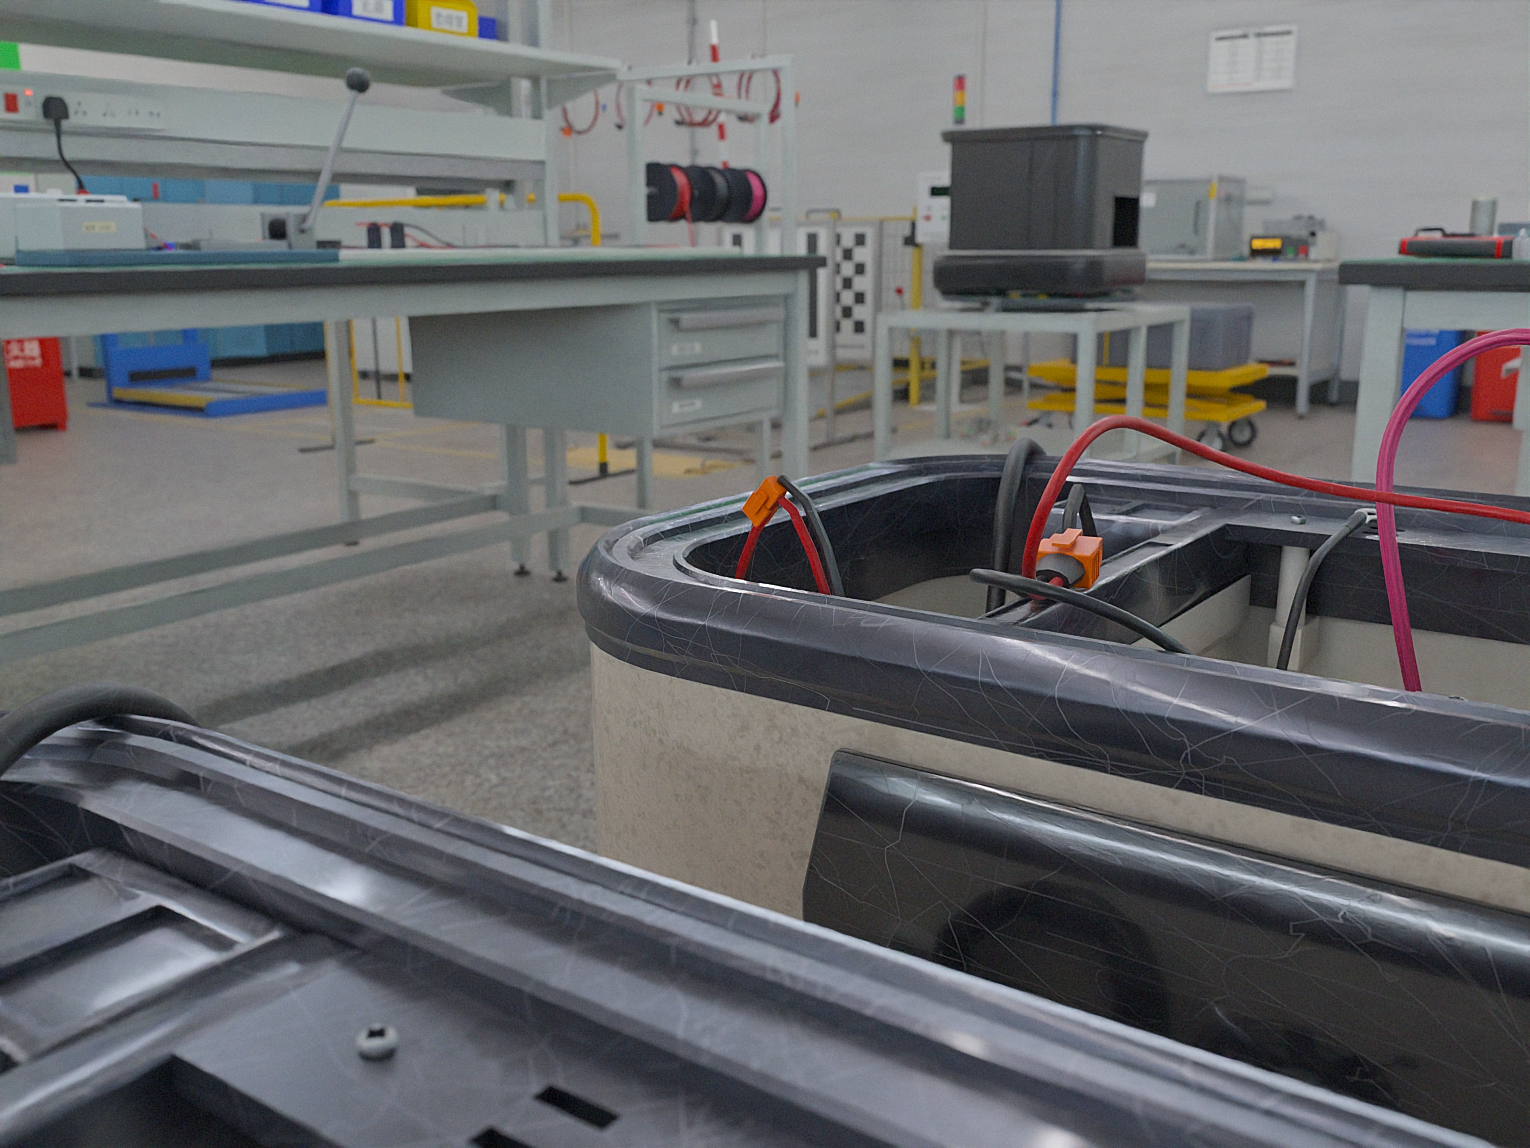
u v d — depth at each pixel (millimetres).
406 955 271
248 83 10083
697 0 8913
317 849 313
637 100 3332
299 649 2936
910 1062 230
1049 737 434
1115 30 7465
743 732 508
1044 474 796
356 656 2884
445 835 306
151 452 5768
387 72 3131
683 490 4803
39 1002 267
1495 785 359
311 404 7397
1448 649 691
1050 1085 218
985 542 809
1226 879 398
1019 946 427
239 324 1870
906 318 4517
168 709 395
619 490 4810
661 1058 235
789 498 720
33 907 305
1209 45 7201
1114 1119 213
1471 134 6618
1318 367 6862
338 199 10281
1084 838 423
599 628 551
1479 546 640
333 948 280
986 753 449
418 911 284
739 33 8783
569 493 4758
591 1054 243
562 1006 247
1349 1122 202
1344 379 7143
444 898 289
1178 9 7263
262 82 10176
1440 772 366
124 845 328
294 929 290
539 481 4939
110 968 279
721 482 4959
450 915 282
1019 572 812
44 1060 242
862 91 8376
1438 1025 362
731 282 2763
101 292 1670
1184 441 548
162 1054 244
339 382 3838
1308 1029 378
